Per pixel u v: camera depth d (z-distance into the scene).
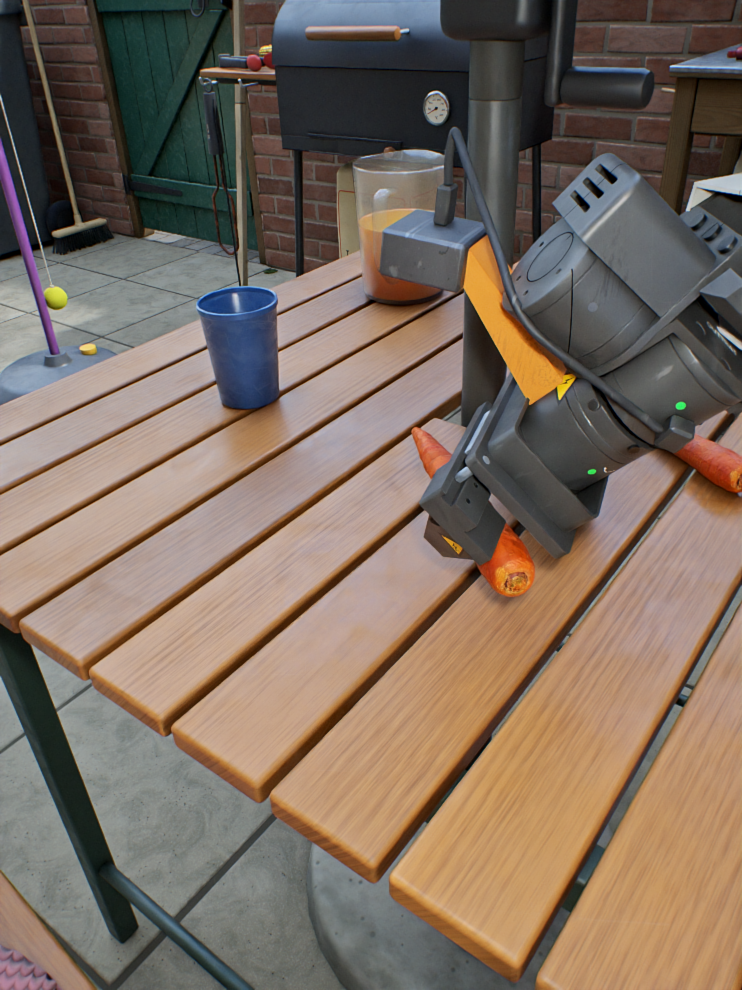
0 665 0.778
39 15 3.589
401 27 1.807
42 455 0.679
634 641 0.466
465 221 0.395
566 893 0.352
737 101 1.662
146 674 0.461
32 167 3.644
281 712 0.433
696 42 2.096
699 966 0.315
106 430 0.712
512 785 0.388
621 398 0.349
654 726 0.416
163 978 1.020
